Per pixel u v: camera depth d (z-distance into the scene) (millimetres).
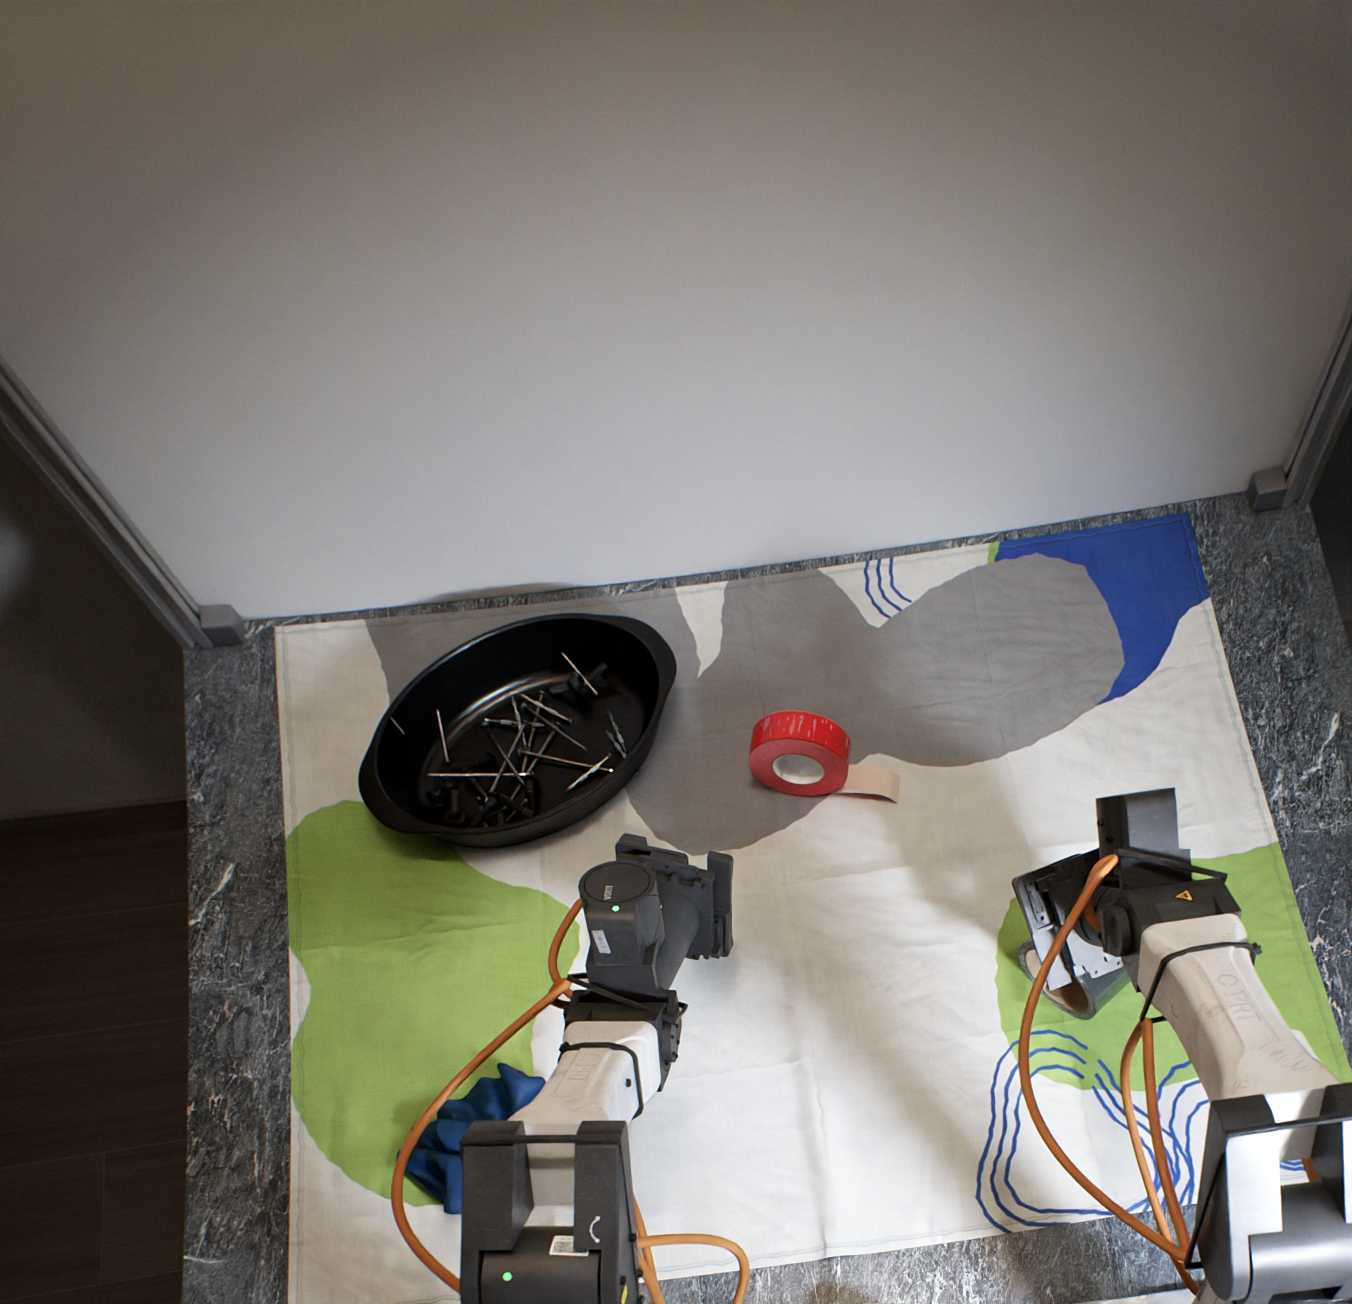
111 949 2096
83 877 2137
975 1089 1189
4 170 967
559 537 1309
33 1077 2029
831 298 1114
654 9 915
